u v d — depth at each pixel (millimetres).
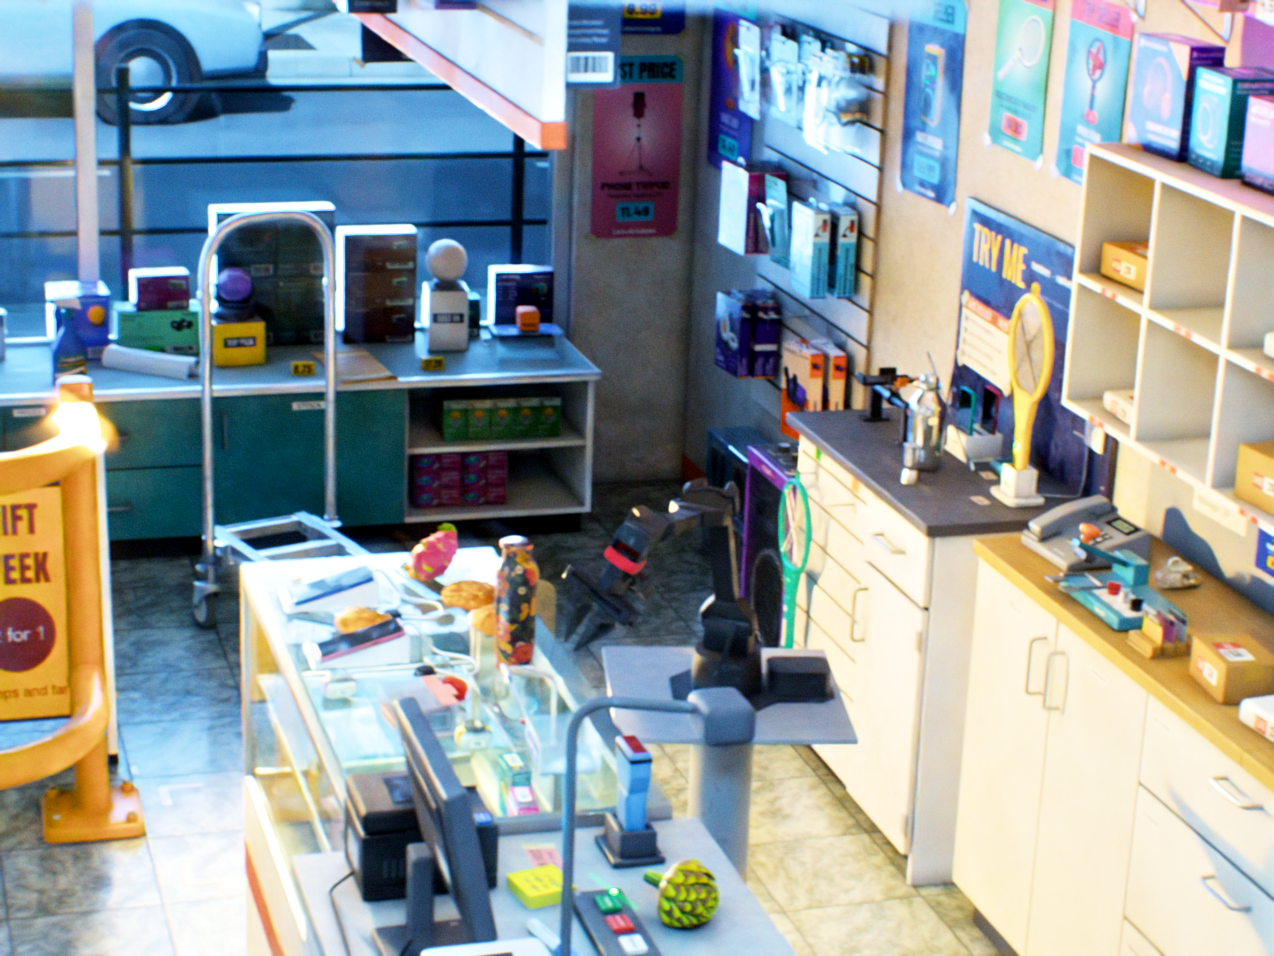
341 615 4476
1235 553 5019
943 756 5609
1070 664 4895
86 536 5589
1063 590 4901
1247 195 4507
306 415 7518
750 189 7308
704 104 8115
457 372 7672
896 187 6623
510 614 4276
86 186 7712
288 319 7871
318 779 4790
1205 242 4762
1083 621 4820
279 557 6877
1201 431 4888
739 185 7353
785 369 7033
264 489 7549
